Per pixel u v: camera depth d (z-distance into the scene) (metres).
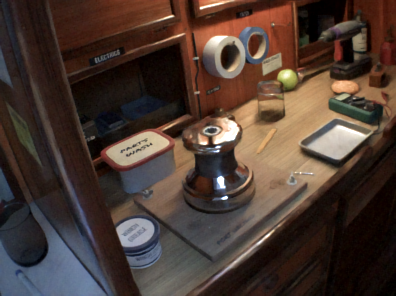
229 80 1.085
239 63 1.010
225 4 0.953
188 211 0.720
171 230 0.694
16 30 0.271
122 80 1.146
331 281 0.940
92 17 0.734
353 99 0.977
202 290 0.535
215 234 0.655
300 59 1.311
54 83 0.309
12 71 0.380
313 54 1.355
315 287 0.857
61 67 0.309
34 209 0.746
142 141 0.870
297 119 1.019
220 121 0.720
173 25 0.893
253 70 1.141
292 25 1.197
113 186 0.856
